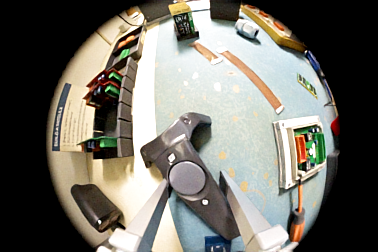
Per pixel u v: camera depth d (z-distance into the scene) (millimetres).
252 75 129
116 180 157
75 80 135
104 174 165
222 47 140
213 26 152
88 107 156
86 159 183
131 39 180
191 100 142
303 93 110
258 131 124
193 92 143
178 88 147
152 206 62
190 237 125
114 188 158
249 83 130
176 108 145
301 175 81
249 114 127
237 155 126
